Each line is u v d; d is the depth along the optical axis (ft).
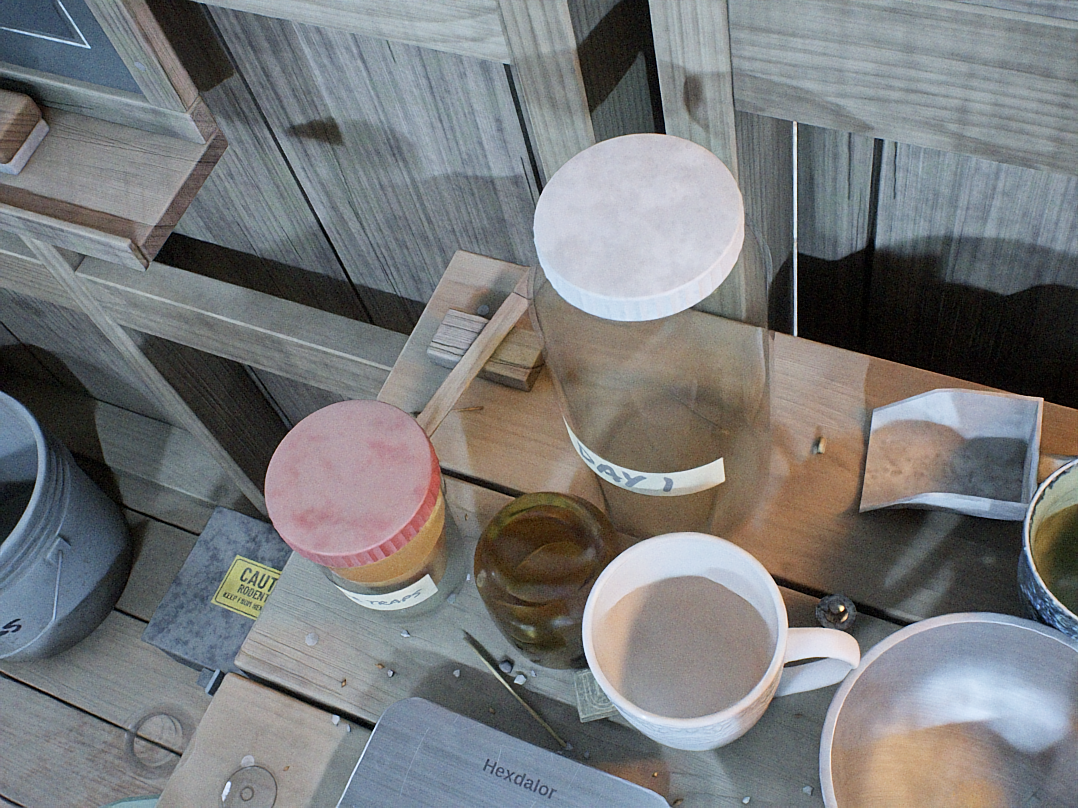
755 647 2.109
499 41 2.112
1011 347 2.761
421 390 2.584
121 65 2.607
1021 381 2.855
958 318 2.750
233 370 4.891
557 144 2.292
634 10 2.243
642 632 2.148
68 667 5.682
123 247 2.576
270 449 5.298
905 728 2.038
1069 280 2.492
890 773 2.016
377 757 2.163
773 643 1.983
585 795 2.068
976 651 1.997
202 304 3.787
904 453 2.312
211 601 5.355
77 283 4.006
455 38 2.153
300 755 2.253
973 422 2.249
